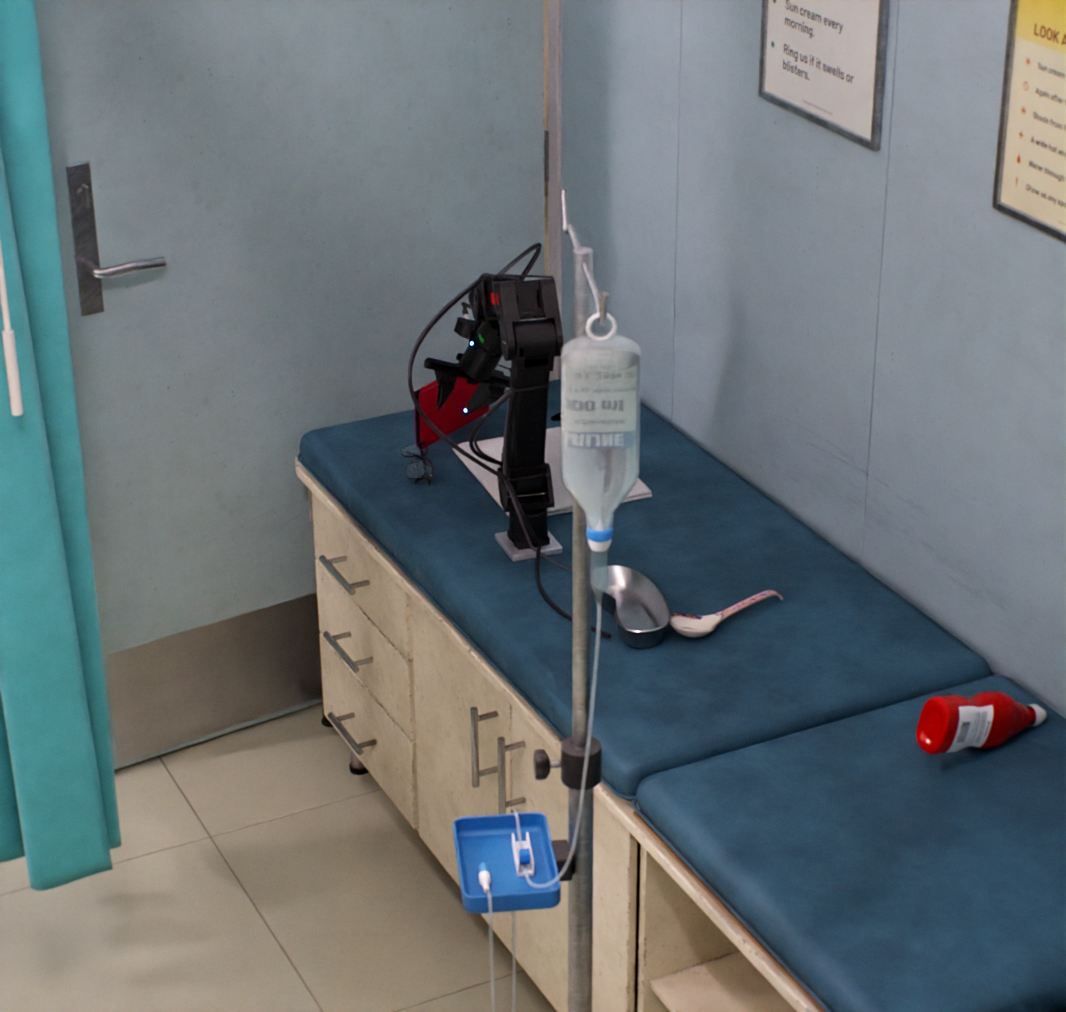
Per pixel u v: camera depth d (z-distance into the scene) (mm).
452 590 3448
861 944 2646
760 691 3159
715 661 3234
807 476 3642
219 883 3934
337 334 4148
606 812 3104
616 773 3018
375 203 4086
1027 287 3019
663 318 3979
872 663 3226
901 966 2609
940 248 3180
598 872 3173
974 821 2871
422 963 3731
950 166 3119
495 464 3806
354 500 3757
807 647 3268
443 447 3890
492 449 3859
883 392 3389
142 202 3830
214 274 3959
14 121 2942
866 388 3429
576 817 2417
